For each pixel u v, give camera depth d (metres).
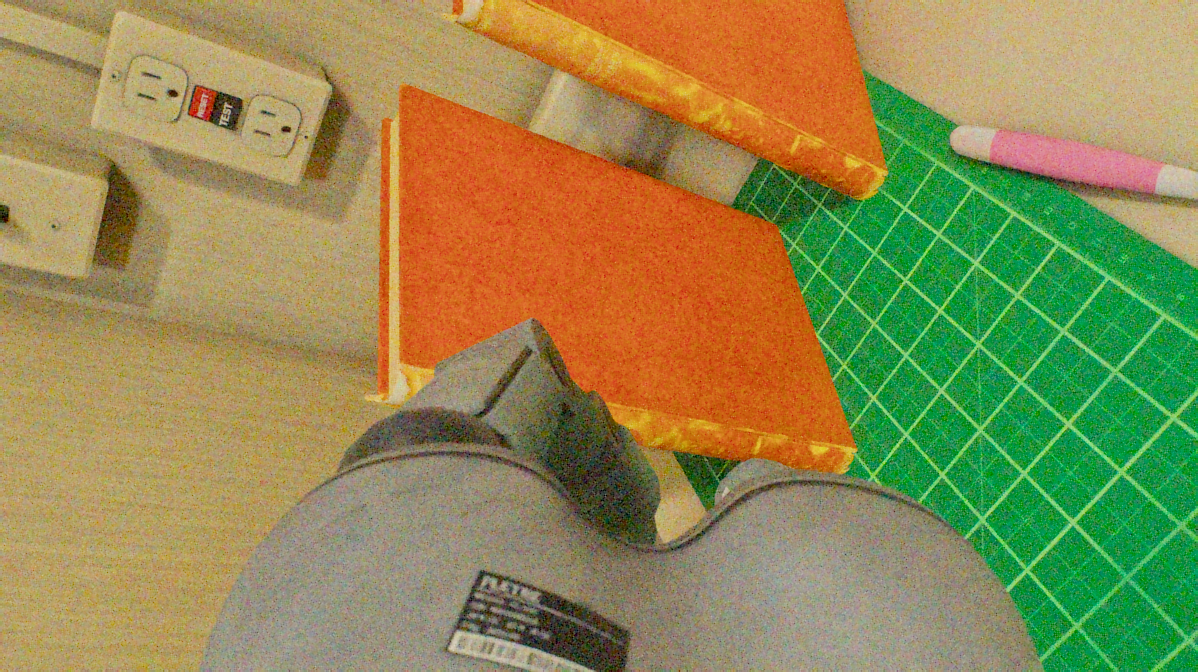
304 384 0.574
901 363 0.363
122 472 0.438
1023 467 0.305
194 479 0.459
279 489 0.483
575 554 0.073
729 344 0.361
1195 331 0.265
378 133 0.534
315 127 0.478
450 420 0.096
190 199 0.516
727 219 0.423
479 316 0.285
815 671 0.066
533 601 0.065
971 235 0.346
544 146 0.366
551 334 0.301
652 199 0.392
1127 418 0.278
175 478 0.453
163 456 0.461
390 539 0.070
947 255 0.354
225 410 0.516
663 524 0.486
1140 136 0.296
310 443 0.528
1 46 0.430
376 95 0.519
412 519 0.072
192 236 0.530
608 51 0.304
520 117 0.563
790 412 0.359
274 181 0.528
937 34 0.387
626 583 0.074
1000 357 0.323
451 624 0.062
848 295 0.397
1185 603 0.251
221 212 0.528
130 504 0.424
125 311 0.543
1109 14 0.315
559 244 0.333
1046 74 0.334
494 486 0.076
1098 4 0.320
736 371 0.353
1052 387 0.302
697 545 0.081
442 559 0.068
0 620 0.344
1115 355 0.285
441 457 0.081
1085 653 0.273
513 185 0.337
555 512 0.077
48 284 0.514
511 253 0.313
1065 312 0.304
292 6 0.471
